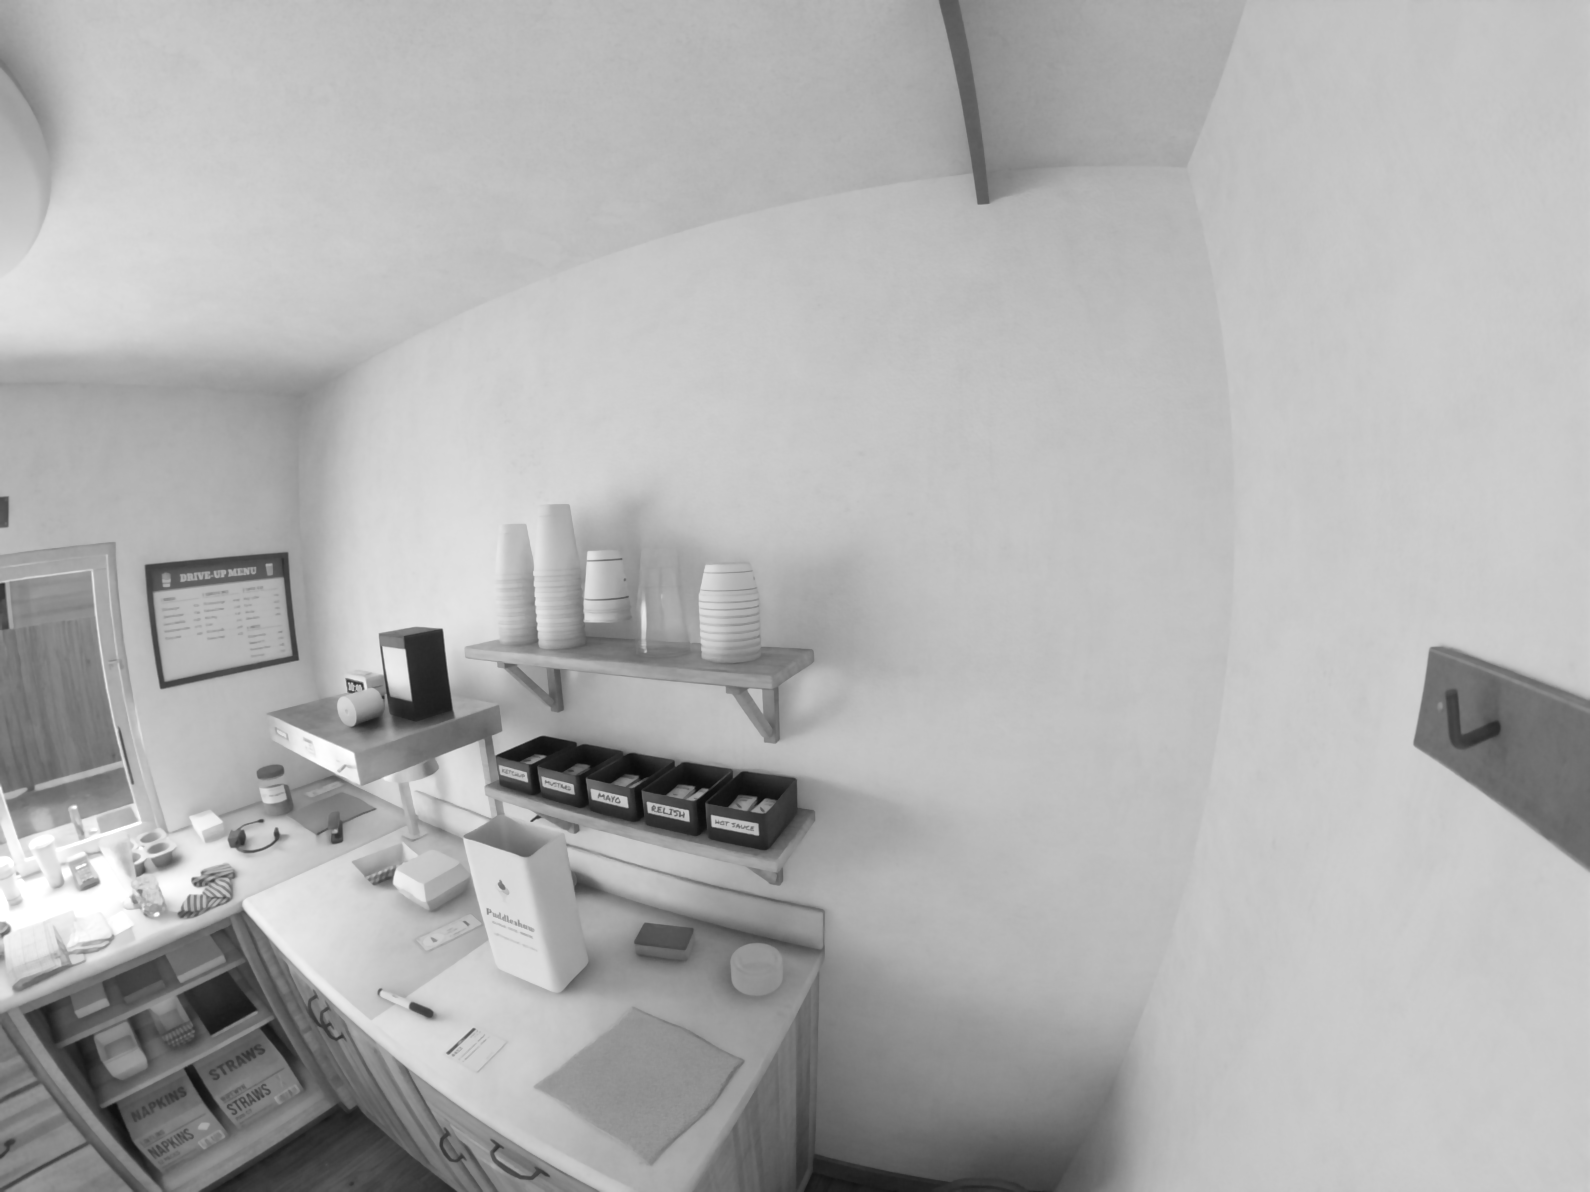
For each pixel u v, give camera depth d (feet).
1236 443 2.181
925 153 2.369
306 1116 3.132
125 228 1.459
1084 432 2.524
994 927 2.989
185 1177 1.647
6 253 0.779
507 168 2.299
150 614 3.836
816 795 3.335
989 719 2.887
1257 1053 1.247
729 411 3.245
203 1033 2.984
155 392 3.660
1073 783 2.740
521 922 2.914
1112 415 2.456
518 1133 1.885
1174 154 1.961
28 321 1.535
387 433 4.600
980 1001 3.067
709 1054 2.507
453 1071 2.192
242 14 0.725
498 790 3.587
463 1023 2.564
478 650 3.457
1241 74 1.141
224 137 1.302
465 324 4.046
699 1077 2.346
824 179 2.665
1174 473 2.372
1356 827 1.110
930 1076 3.266
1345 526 1.307
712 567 2.911
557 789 3.421
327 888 3.653
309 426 5.277
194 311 2.690
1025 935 2.917
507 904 2.928
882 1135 3.496
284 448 5.256
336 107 1.471
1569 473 0.348
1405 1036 0.564
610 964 3.244
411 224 2.616
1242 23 0.933
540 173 2.399
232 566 4.759
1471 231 0.444
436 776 4.880
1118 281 2.329
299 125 1.479
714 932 3.617
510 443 3.954
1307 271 1.264
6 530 2.229
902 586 2.989
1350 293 1.046
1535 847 0.378
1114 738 2.634
